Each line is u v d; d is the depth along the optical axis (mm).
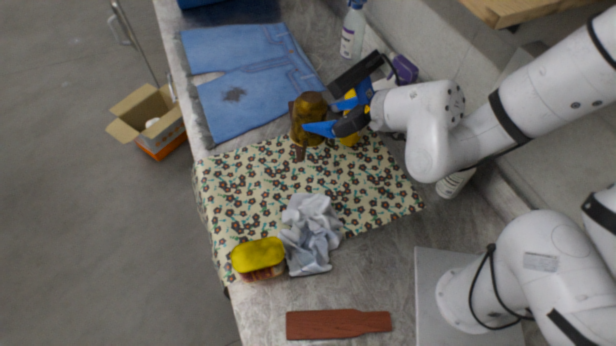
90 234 1696
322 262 697
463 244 734
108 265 1607
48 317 1474
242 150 877
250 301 664
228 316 1480
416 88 499
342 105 715
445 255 710
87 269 1595
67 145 2021
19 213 1761
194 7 1264
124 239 1682
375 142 895
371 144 891
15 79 2352
